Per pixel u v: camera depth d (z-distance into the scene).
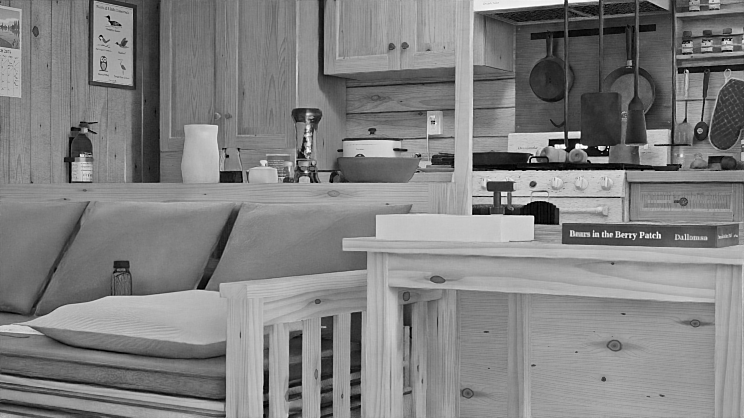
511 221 2.142
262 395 2.291
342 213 2.985
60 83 5.795
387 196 3.060
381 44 5.441
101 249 3.285
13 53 5.529
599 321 2.905
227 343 2.277
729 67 4.900
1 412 2.657
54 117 5.764
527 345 2.835
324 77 5.746
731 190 4.335
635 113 2.894
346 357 2.591
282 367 2.382
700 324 2.771
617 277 2.009
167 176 5.970
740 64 4.876
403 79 5.746
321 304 2.489
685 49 4.932
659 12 5.059
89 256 3.301
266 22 5.632
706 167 4.678
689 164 4.979
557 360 2.965
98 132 6.025
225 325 2.506
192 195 3.411
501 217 2.101
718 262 1.877
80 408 2.524
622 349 2.874
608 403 2.893
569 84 5.253
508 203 3.141
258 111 5.661
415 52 5.347
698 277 1.935
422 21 5.322
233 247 3.089
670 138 5.006
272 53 5.614
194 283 3.156
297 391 2.533
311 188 3.187
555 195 4.611
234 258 3.062
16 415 2.635
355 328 2.798
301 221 3.027
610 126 2.942
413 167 3.313
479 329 3.081
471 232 2.129
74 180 5.786
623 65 5.149
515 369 2.830
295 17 5.540
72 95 5.866
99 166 6.034
